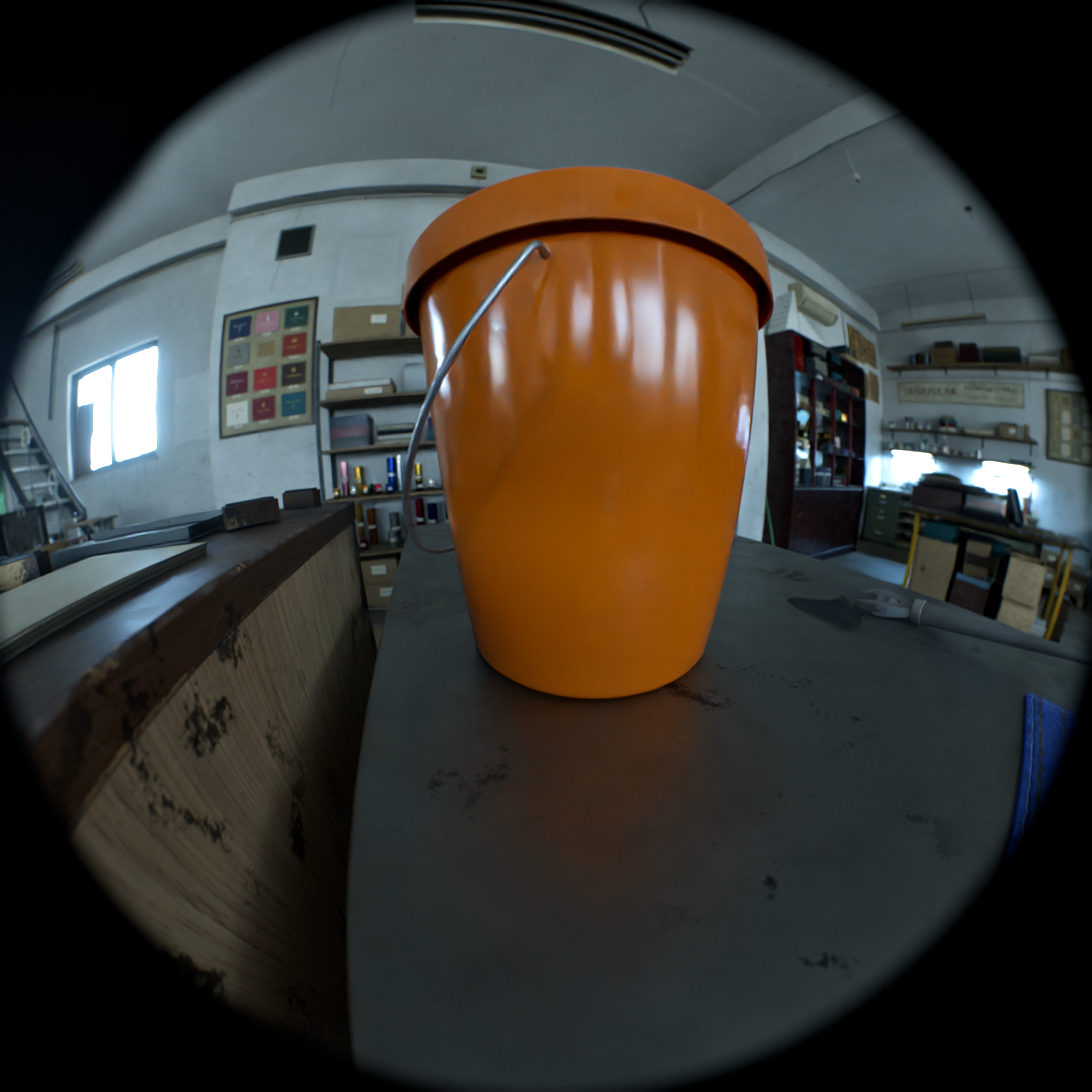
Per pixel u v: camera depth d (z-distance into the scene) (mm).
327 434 2197
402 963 56
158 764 58
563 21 411
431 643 273
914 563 1787
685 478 157
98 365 1450
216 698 104
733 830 104
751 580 387
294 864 112
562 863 101
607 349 133
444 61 778
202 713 92
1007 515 1134
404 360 2248
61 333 1022
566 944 68
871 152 745
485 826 118
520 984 54
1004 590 1008
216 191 1181
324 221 1721
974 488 1217
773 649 237
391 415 2317
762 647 242
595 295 125
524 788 139
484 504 180
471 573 211
